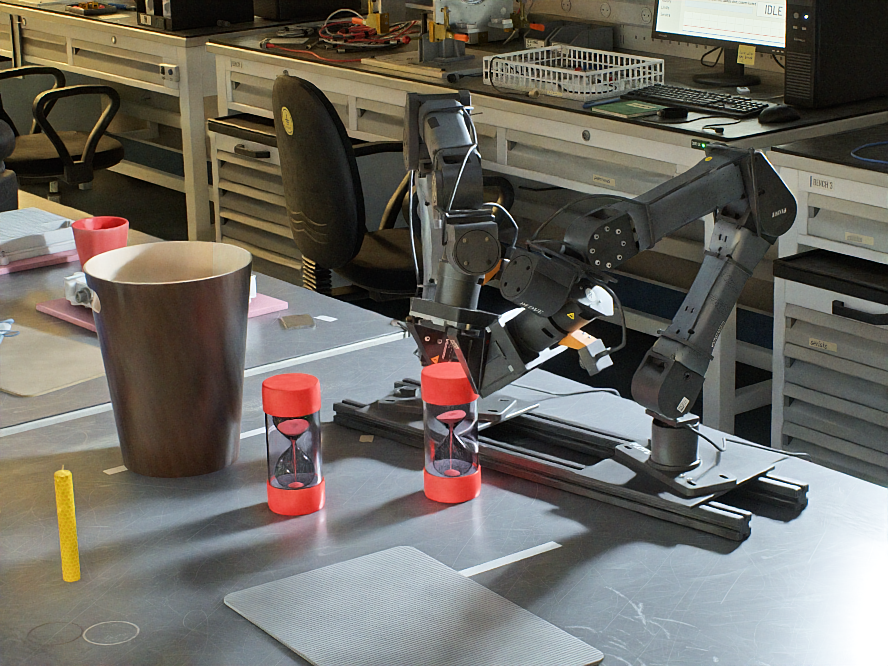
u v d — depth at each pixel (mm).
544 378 3150
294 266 6439
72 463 2837
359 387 3132
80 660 2229
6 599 2393
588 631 2268
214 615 2335
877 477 4627
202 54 6928
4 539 2573
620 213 2489
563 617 2305
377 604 2342
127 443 2781
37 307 3600
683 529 2547
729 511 2524
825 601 2326
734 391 5157
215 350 2722
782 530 2534
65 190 8552
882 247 4601
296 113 5173
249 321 3499
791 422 4821
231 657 2227
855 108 5258
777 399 4831
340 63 6183
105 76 7367
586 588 2381
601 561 2456
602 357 2502
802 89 5245
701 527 2538
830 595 2342
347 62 6200
